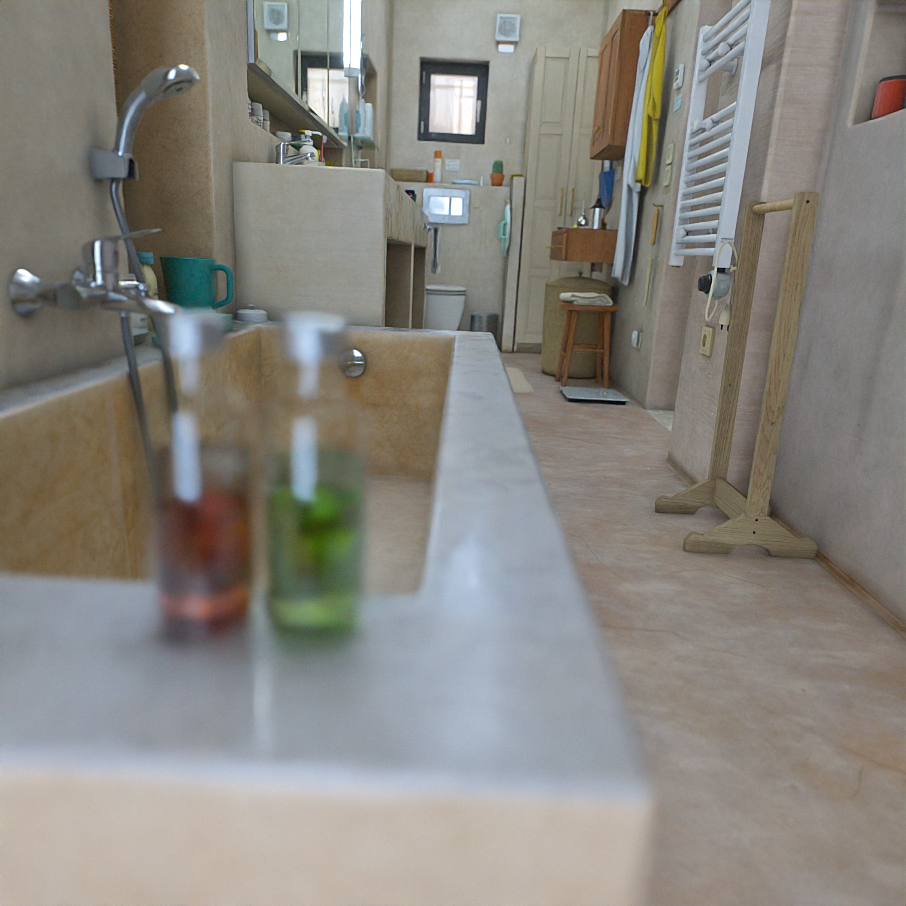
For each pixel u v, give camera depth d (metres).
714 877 0.798
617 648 1.263
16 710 0.304
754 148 1.875
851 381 1.611
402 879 0.289
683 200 2.224
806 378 1.820
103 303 0.991
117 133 1.092
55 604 0.393
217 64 1.686
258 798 0.280
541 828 0.281
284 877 0.290
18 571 0.849
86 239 1.091
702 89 2.136
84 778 0.280
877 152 1.557
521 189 4.810
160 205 1.725
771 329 1.901
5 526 0.820
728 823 0.877
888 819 0.897
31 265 0.956
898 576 1.405
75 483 0.967
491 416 0.913
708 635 1.324
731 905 0.764
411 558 1.422
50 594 0.403
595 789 0.281
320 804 0.280
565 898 0.290
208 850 0.287
